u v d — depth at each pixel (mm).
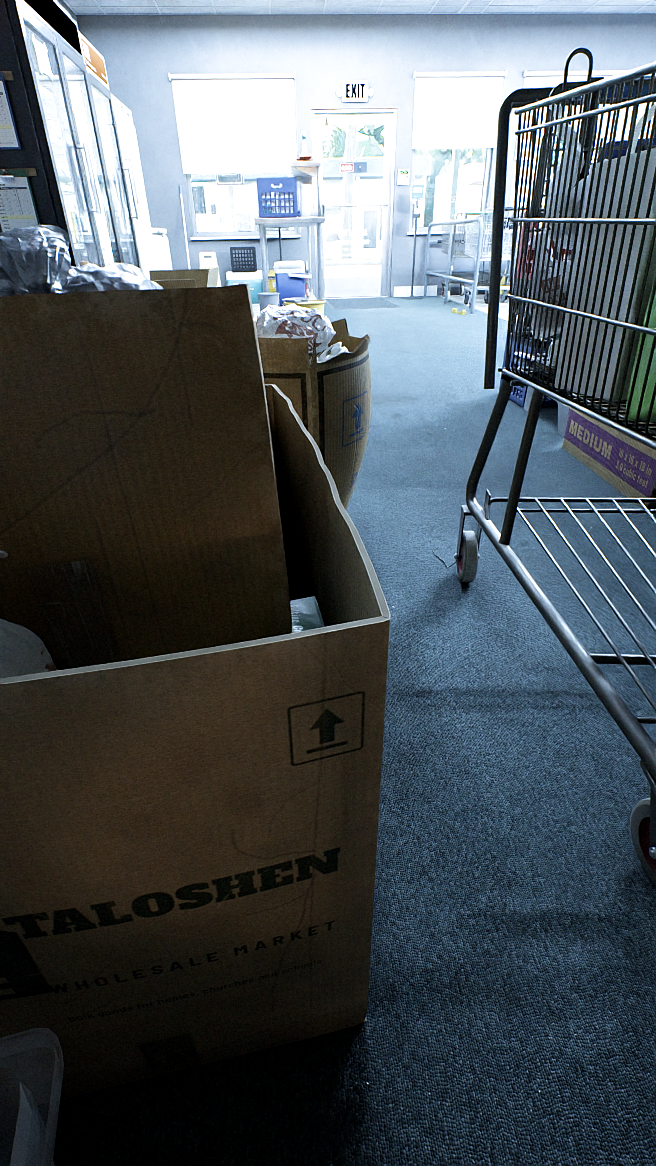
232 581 463
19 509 404
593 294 807
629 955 660
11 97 2954
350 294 7879
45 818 334
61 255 540
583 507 1734
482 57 6561
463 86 6678
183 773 338
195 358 382
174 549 439
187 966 459
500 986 636
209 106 6593
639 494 1728
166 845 370
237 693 316
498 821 814
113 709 302
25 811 328
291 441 742
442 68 6586
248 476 426
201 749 331
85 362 368
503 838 791
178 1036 532
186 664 299
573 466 2038
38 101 2973
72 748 309
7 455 385
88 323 359
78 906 387
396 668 1107
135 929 415
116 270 593
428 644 1170
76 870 366
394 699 1033
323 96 6637
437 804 841
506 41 6502
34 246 529
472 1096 555
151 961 443
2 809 324
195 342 378
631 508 1720
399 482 1942
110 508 414
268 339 1018
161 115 6614
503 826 807
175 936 431
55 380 368
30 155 3087
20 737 299
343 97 6618
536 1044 590
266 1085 566
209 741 329
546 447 2225
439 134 6901
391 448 2255
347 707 345
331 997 556
